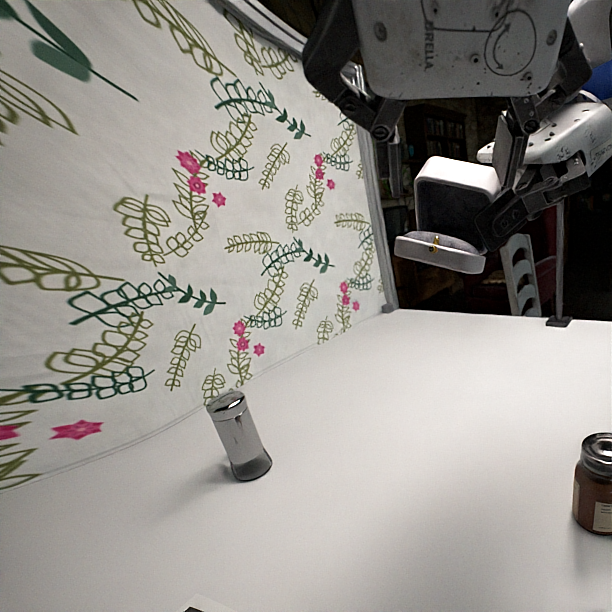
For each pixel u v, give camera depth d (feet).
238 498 1.680
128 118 2.080
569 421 2.044
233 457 1.725
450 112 15.543
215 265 2.486
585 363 2.664
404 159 13.348
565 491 1.589
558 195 0.927
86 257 1.951
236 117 2.455
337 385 2.674
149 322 2.142
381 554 1.377
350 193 3.576
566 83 0.676
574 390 2.338
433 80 0.578
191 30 2.324
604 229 19.082
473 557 1.339
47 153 1.921
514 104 0.676
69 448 1.993
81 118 1.990
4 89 1.902
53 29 2.008
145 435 2.188
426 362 2.909
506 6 0.509
